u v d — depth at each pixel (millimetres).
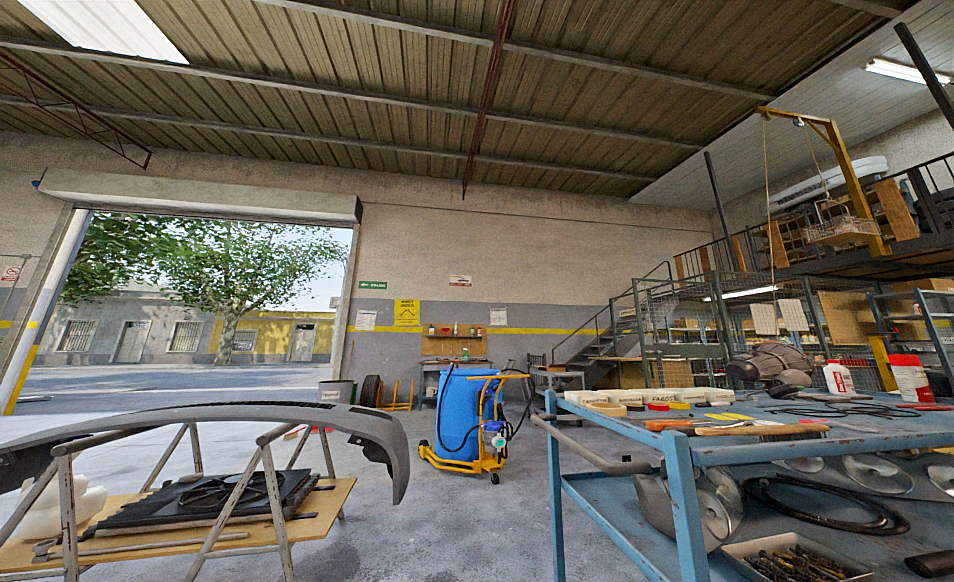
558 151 5224
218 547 1060
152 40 3288
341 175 5681
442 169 5816
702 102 4072
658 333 6040
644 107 4170
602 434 3149
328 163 5601
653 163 5507
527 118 4370
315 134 4762
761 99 3870
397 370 4943
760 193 6097
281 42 3288
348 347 4895
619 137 4631
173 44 3331
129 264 8980
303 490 1380
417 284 5396
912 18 2871
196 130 4746
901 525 683
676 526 465
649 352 2782
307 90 3793
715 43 3268
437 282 5477
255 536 1116
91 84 3867
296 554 1311
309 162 5625
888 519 727
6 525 952
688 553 442
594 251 6313
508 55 3416
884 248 2950
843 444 529
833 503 802
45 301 4364
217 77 3612
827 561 559
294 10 2962
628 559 1282
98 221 6260
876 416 788
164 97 4069
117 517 1120
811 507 782
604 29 3118
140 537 1109
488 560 1275
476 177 6048
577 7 2915
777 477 964
